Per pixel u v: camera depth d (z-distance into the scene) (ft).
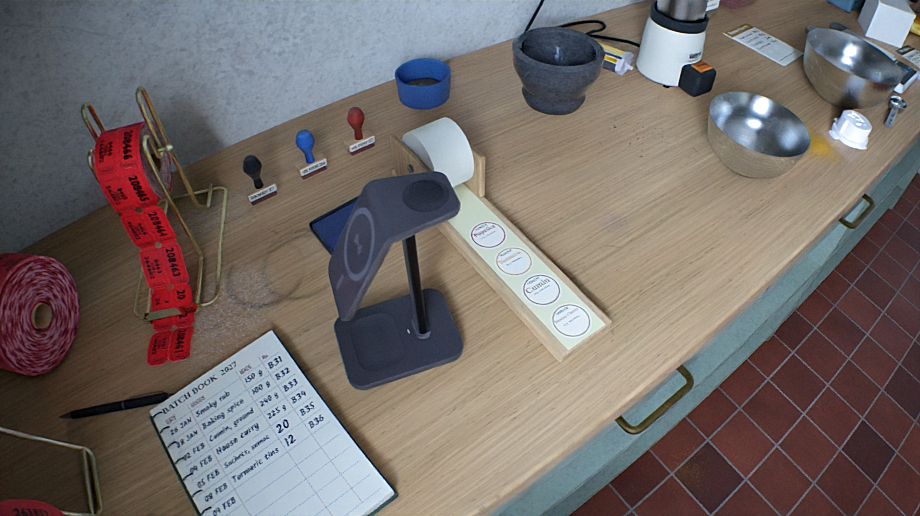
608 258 1.991
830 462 4.337
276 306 1.828
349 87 2.650
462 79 2.763
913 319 5.353
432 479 1.462
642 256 2.000
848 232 4.310
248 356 1.647
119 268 1.923
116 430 1.496
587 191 2.221
